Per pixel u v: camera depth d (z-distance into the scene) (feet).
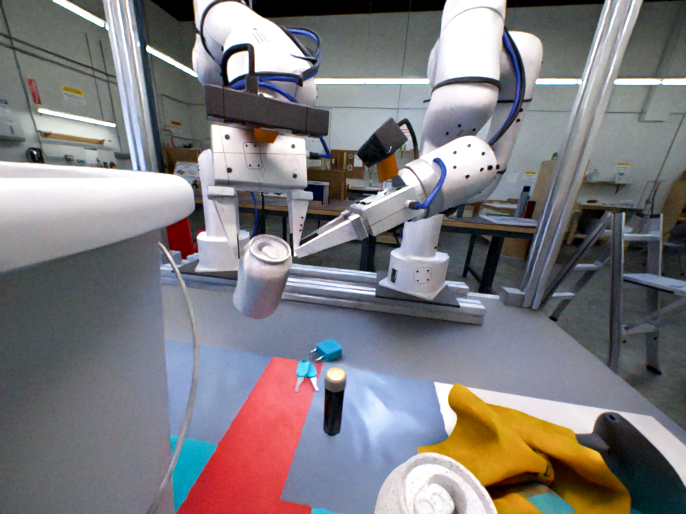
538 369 1.418
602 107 1.680
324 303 1.979
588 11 16.633
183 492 0.777
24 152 13.501
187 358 1.326
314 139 20.727
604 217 5.530
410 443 0.967
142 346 0.343
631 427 0.778
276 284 1.119
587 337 6.775
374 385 1.230
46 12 13.685
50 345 0.211
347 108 20.991
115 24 2.002
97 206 0.183
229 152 1.013
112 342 0.279
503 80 1.371
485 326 1.823
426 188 1.022
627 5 1.541
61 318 0.217
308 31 1.483
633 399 1.251
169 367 1.258
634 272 12.925
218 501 0.761
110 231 0.193
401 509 0.465
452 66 1.067
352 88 20.499
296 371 1.244
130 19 2.031
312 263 11.142
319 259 11.744
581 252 5.975
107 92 16.940
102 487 0.289
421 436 0.997
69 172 0.589
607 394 1.272
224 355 1.365
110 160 17.606
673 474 0.735
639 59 16.837
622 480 0.795
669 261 15.707
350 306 1.953
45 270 0.198
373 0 18.463
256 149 1.058
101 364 0.266
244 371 1.264
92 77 16.033
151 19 19.211
